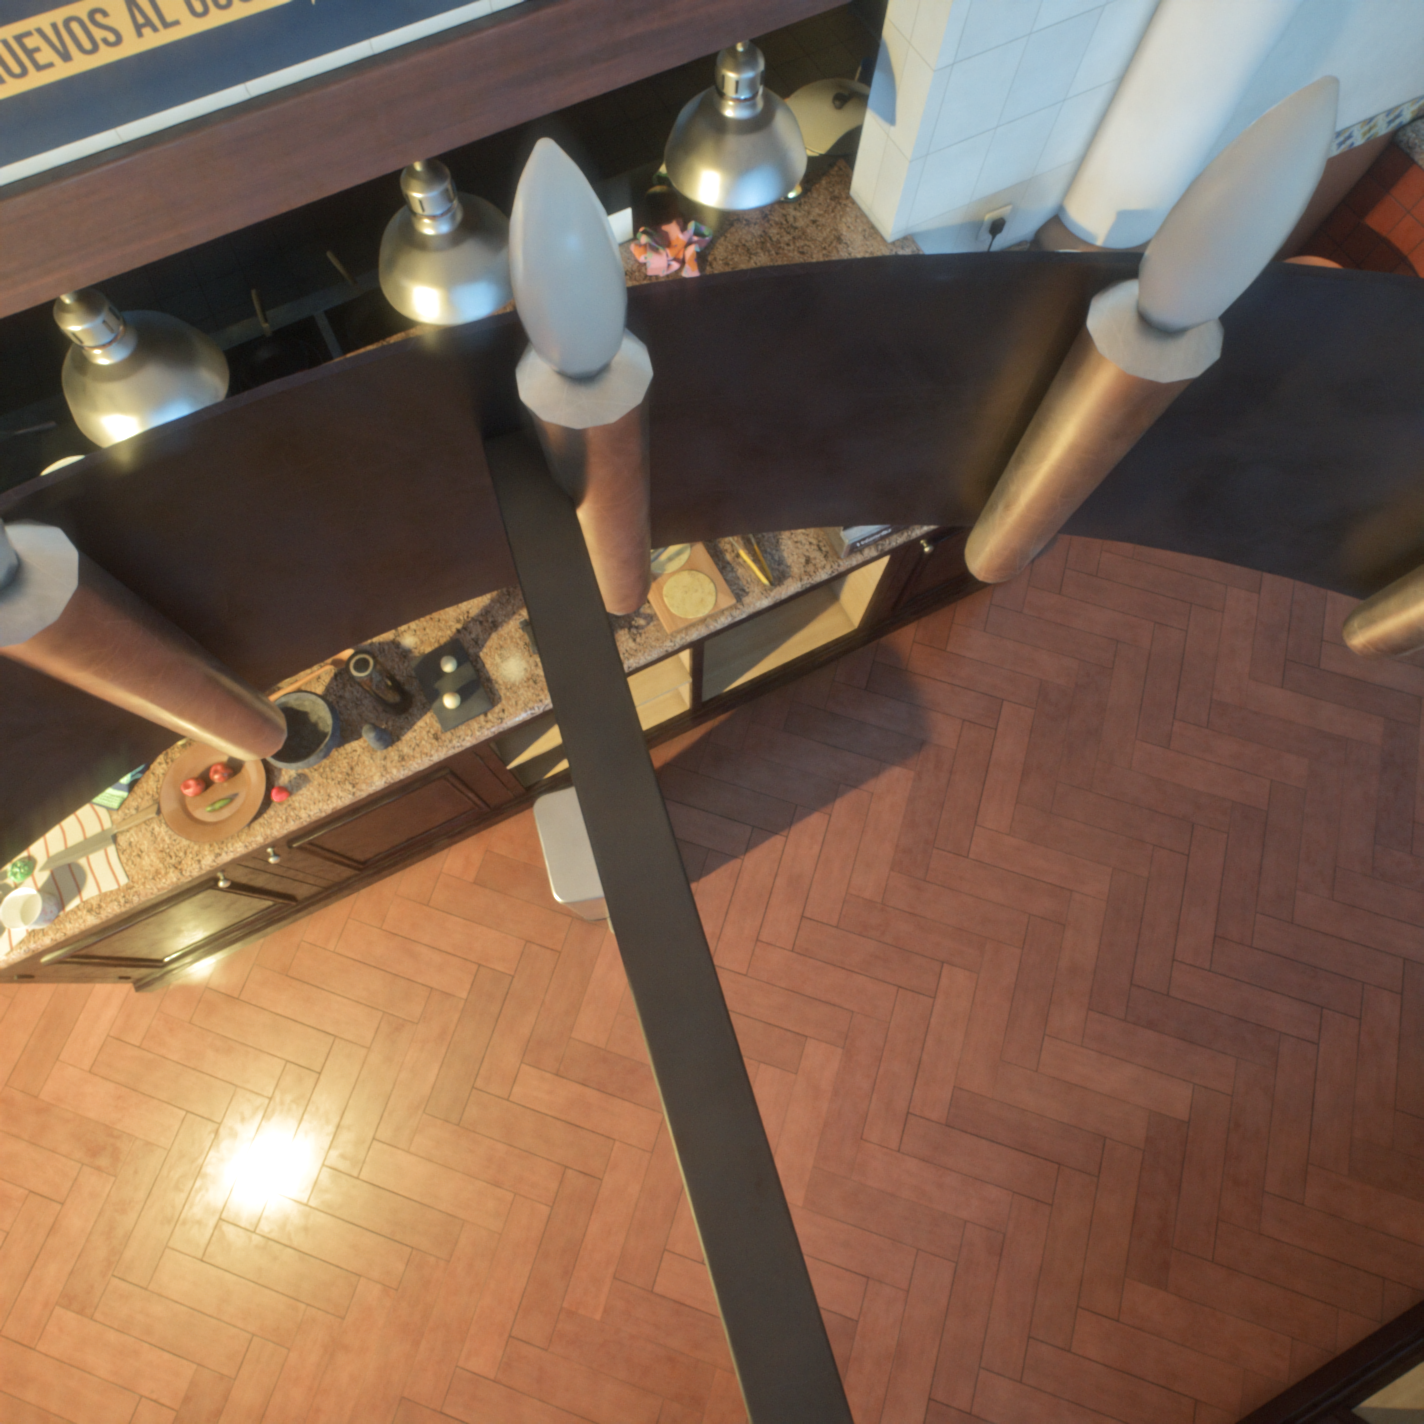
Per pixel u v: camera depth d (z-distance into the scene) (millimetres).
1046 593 3109
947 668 3024
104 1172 2566
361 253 3662
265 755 383
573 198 198
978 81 1791
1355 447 330
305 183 1311
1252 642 3038
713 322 284
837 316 289
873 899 2782
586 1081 2626
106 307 1443
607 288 221
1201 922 2741
